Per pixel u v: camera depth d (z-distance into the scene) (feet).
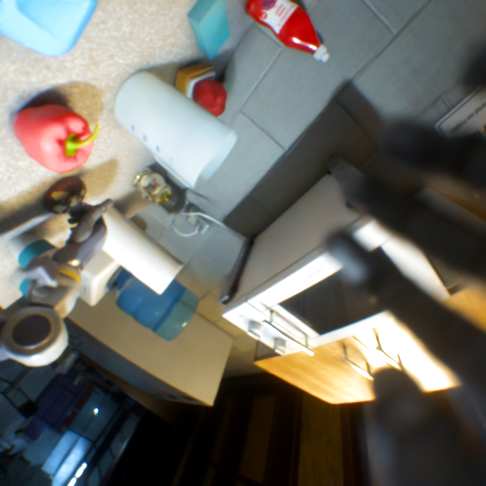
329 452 3.129
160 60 0.927
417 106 1.301
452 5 0.863
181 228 2.842
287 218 1.937
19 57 0.420
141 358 2.907
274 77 1.520
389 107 1.380
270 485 3.116
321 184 1.744
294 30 1.069
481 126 1.179
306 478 3.036
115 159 1.258
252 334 1.489
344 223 1.017
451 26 0.934
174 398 3.946
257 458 4.148
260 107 1.697
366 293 0.165
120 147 1.214
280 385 4.749
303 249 1.230
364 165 1.712
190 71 1.105
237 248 2.752
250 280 1.641
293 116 1.663
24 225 0.873
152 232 3.081
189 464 5.078
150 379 3.286
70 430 51.067
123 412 49.720
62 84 0.598
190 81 1.112
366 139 1.579
